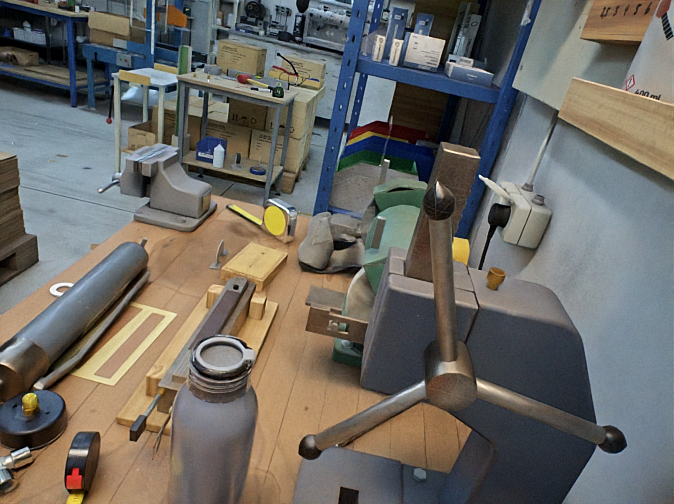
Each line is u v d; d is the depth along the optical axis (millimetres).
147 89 3481
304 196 3852
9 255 2086
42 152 3534
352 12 1019
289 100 3286
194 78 3033
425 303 331
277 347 718
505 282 373
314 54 5930
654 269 479
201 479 358
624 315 511
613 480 467
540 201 769
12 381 520
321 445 360
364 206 1281
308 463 505
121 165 3629
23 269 2200
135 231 945
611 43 565
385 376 363
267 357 693
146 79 2996
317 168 4611
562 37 759
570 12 749
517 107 1072
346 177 1393
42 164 3339
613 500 460
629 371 481
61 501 451
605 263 571
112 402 565
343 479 496
